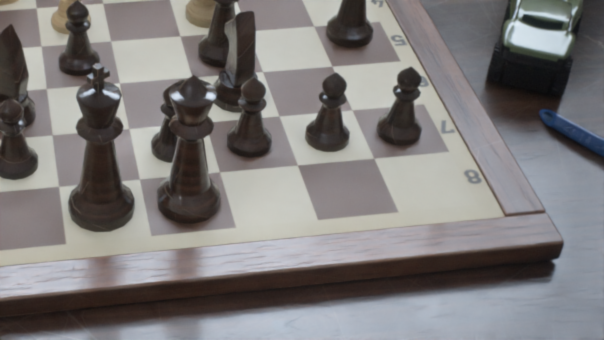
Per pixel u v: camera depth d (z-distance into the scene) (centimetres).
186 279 47.2
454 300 48.4
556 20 58.7
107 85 46.4
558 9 59.4
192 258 48.1
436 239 49.3
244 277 47.6
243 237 49.3
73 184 51.8
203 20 61.4
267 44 60.6
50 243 48.8
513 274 49.6
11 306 46.5
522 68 58.6
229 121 55.5
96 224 49.1
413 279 49.3
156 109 56.1
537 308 48.1
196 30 61.5
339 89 52.1
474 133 55.0
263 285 48.1
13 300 46.3
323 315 47.6
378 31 61.8
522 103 59.1
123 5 63.3
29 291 46.5
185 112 46.6
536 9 59.4
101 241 49.0
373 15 63.0
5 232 49.3
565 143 56.7
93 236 49.2
